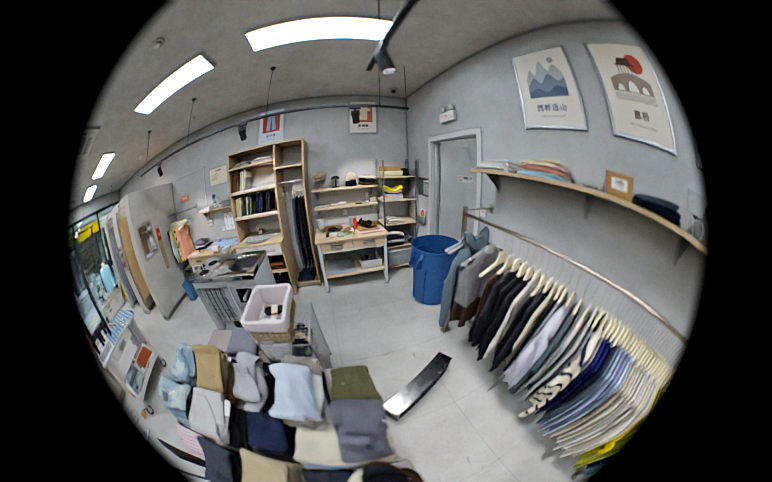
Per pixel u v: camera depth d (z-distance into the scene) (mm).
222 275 1242
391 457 313
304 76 1477
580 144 543
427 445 579
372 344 1701
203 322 1396
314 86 1828
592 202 559
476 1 294
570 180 700
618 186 264
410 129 2729
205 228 2134
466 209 1392
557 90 520
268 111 2010
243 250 2000
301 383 626
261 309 1051
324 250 2372
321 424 477
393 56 1293
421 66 1494
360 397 680
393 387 1186
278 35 570
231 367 653
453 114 1637
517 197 1192
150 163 976
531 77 658
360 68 1535
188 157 1592
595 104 293
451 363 1382
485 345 958
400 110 2700
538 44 397
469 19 528
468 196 2619
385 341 1743
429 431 712
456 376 1222
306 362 809
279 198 2261
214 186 2032
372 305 2333
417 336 1790
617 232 382
